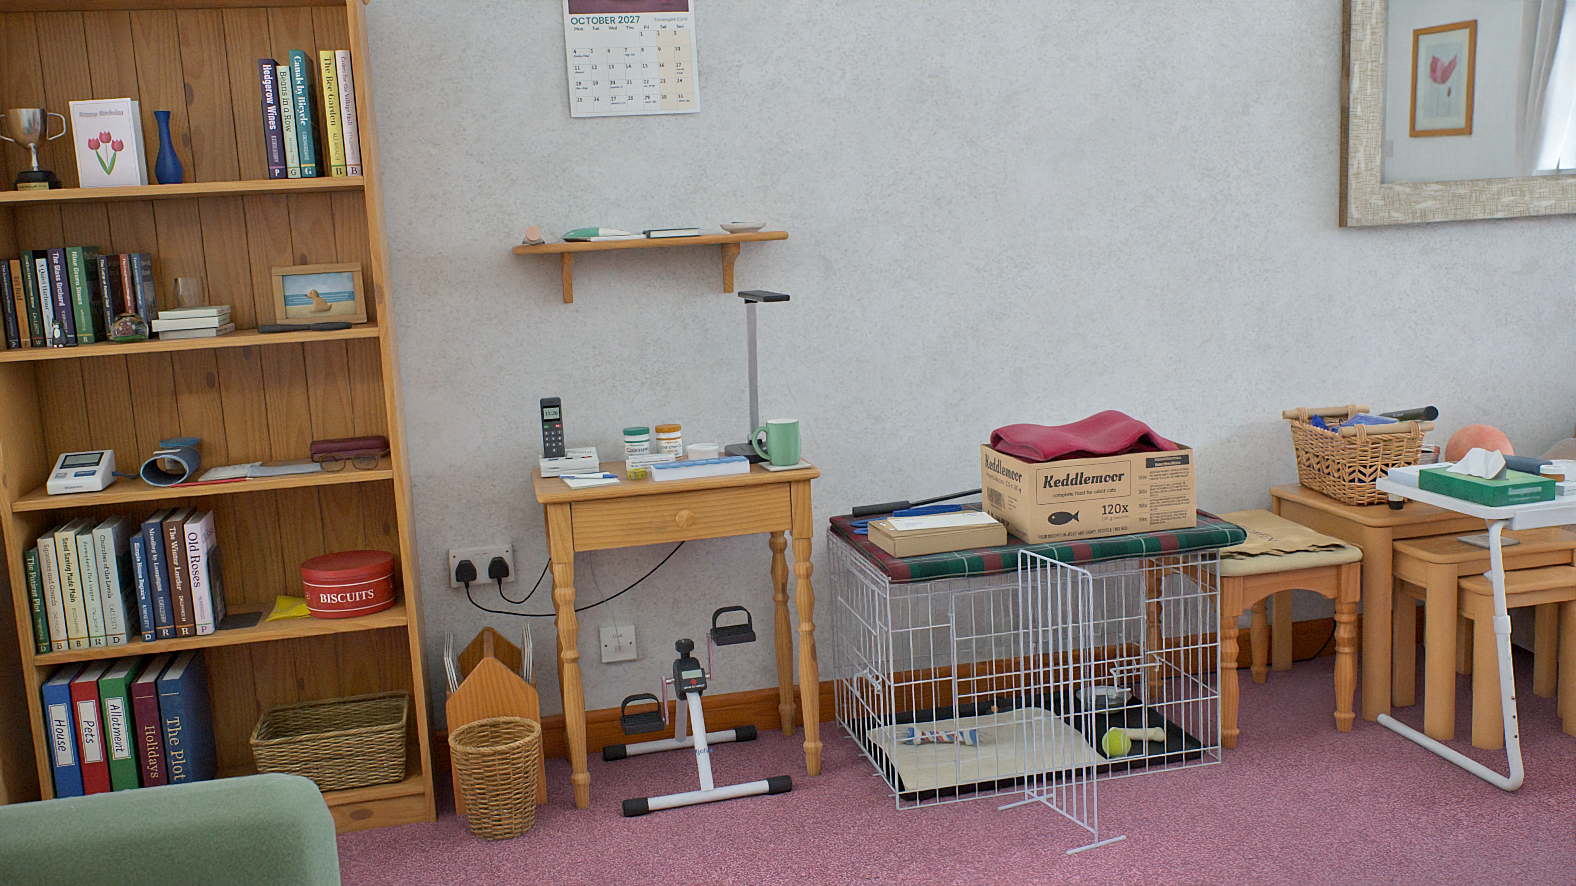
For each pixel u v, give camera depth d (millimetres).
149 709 2921
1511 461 3226
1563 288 3887
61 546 2862
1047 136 3496
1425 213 3710
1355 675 3587
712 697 3495
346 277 3065
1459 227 3788
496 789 2939
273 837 1712
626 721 3204
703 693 3499
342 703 3275
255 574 3191
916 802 3050
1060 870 2703
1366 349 3777
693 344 3372
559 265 3277
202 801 1730
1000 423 3574
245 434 3145
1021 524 3045
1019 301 3540
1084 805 2814
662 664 3466
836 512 3511
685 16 3255
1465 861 2651
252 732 3238
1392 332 3788
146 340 2898
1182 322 3647
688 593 3455
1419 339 3809
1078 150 3519
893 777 3177
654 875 2774
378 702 3272
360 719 3261
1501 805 2880
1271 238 3670
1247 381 3712
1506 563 3216
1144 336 3629
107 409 3074
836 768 3263
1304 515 3587
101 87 2984
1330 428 3786
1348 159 3637
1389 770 3083
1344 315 3748
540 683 3404
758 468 3139
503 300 3260
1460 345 3840
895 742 2994
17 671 3027
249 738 3239
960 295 3504
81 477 2875
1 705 2915
